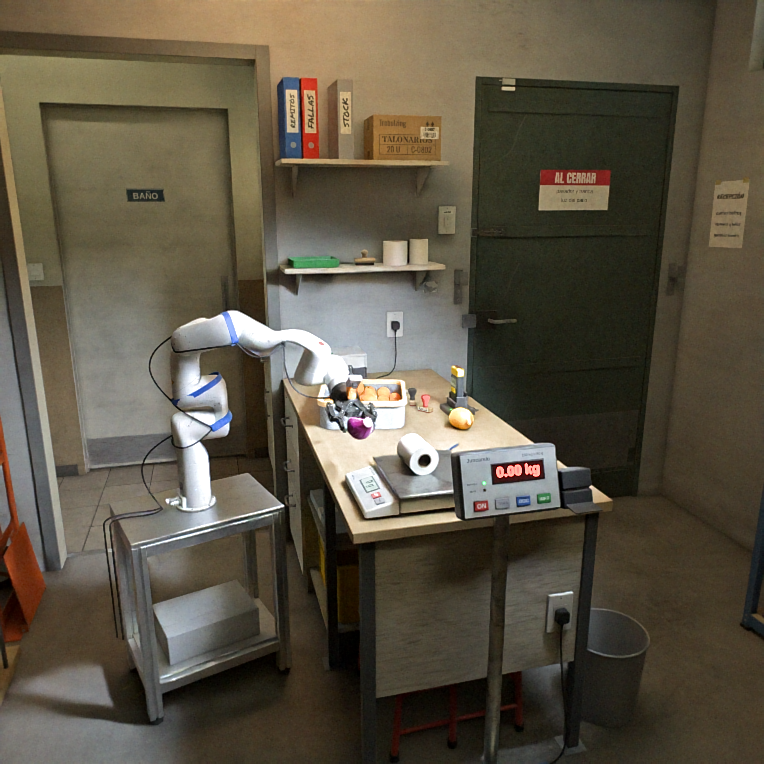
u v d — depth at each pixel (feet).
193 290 12.898
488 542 5.655
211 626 7.065
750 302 9.818
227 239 12.821
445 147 9.559
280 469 10.113
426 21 9.064
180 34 8.361
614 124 10.136
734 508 10.406
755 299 9.724
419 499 5.470
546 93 9.749
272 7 8.547
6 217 8.350
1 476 9.143
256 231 12.723
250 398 13.507
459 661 5.892
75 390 12.617
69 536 10.625
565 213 10.297
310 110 8.318
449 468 5.924
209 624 7.049
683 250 10.977
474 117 9.562
